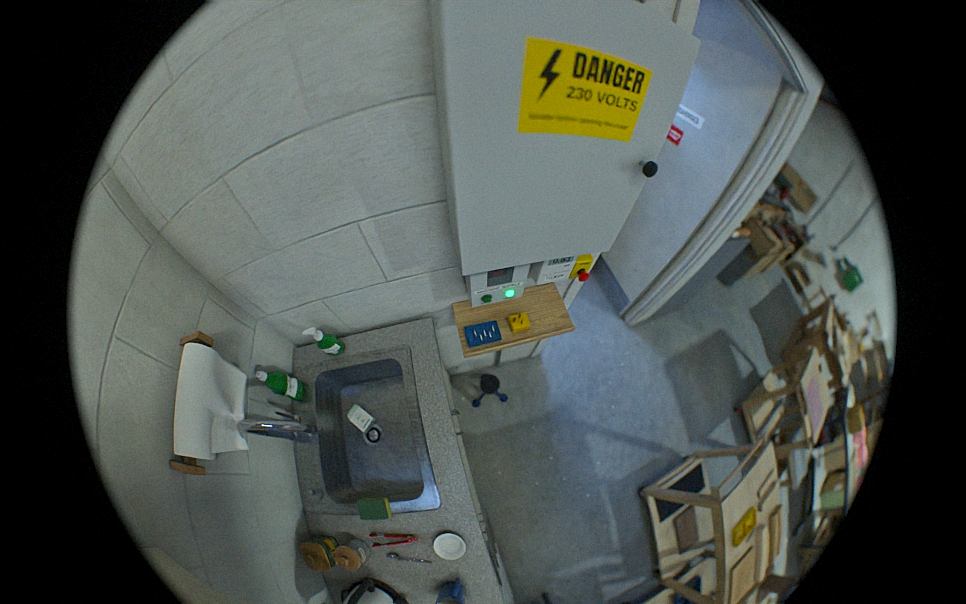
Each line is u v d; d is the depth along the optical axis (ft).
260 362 1.867
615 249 5.558
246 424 1.044
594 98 0.713
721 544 1.316
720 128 1.766
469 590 1.361
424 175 1.341
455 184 1.025
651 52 0.465
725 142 1.815
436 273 2.227
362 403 2.803
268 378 1.747
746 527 1.214
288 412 2.114
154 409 0.491
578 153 0.979
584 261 2.335
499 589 1.368
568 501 4.019
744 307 6.350
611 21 0.376
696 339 5.748
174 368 0.770
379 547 1.556
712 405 4.736
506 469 4.423
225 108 0.454
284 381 1.959
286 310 1.999
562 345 5.744
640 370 5.382
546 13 0.384
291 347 2.517
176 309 0.862
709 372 5.218
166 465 0.424
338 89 0.716
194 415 0.692
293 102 0.661
